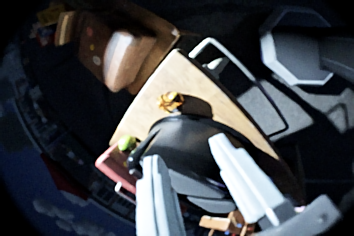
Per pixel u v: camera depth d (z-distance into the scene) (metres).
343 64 0.189
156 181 0.072
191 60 0.191
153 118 0.307
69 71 1.753
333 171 0.826
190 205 0.281
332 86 0.511
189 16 0.677
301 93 0.685
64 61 1.644
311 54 0.360
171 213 0.062
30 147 13.360
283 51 0.431
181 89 0.225
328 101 0.586
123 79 0.530
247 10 0.511
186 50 0.865
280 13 0.317
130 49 0.386
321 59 0.336
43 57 2.116
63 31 0.377
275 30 0.384
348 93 0.438
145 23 0.423
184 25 0.737
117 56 0.416
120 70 0.462
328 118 0.646
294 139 0.917
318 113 0.682
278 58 0.465
